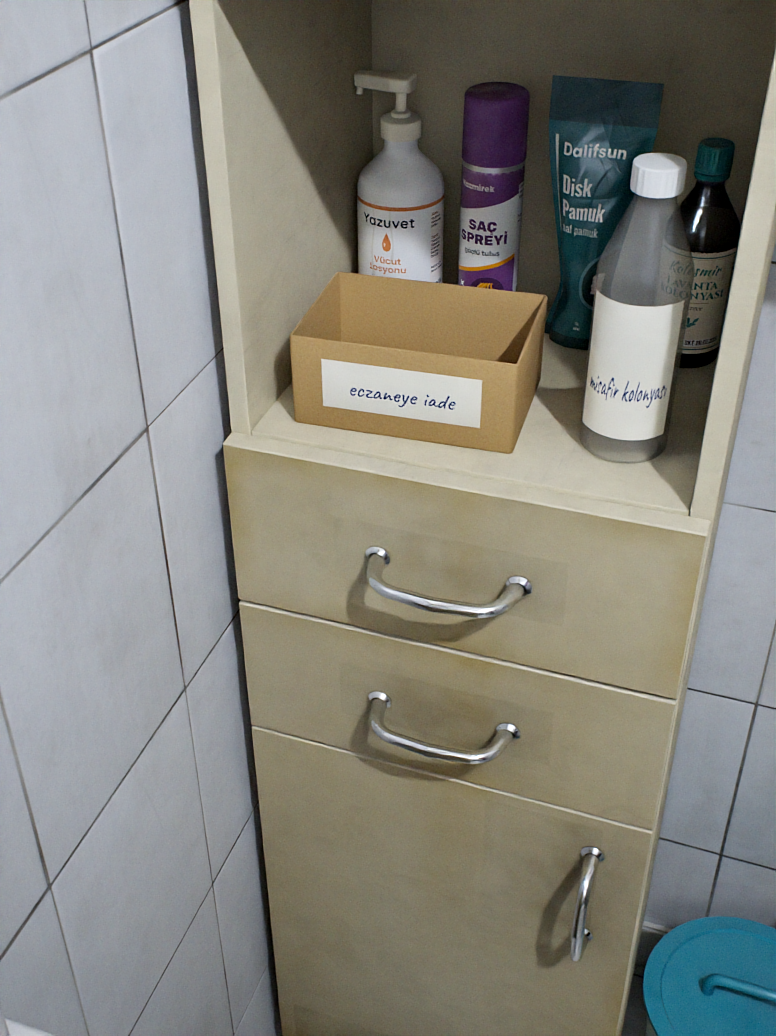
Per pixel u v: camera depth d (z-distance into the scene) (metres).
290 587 0.976
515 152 0.945
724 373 0.762
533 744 0.982
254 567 0.977
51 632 0.763
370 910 1.189
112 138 0.721
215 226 0.829
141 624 0.881
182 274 0.836
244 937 1.243
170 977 1.070
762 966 1.372
